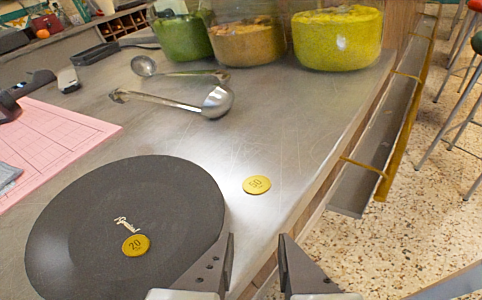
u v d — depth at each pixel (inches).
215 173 9.61
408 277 31.01
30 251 7.20
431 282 29.69
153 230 7.84
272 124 11.40
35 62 57.18
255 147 10.37
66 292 6.08
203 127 12.21
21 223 9.22
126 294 5.88
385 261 33.62
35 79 23.71
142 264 6.91
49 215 8.49
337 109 11.43
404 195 41.68
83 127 14.47
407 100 62.57
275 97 13.24
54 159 12.31
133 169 9.94
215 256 4.61
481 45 24.62
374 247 35.72
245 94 14.08
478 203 36.94
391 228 37.50
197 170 8.91
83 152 12.28
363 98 11.78
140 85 18.27
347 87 12.84
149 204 8.75
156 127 13.03
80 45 64.85
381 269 32.84
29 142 14.50
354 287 31.72
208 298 3.46
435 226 35.89
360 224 39.32
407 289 29.79
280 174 8.98
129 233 7.88
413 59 81.02
